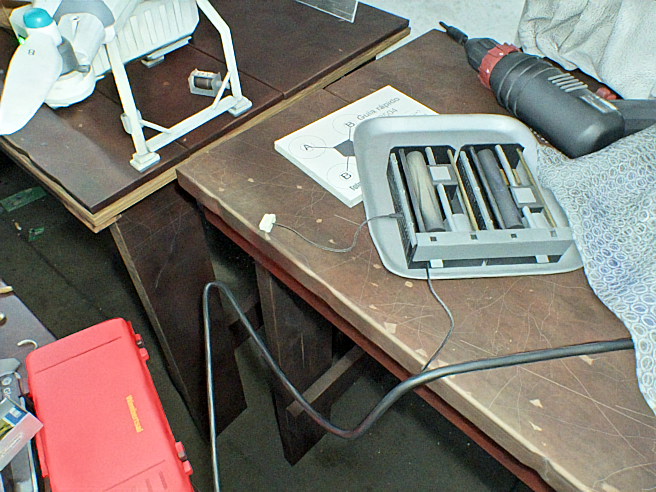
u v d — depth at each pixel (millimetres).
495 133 544
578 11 605
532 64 542
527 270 421
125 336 641
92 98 598
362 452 1143
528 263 434
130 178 505
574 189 501
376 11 748
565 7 601
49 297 1422
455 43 694
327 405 988
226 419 1156
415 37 752
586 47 639
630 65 584
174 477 529
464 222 428
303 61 654
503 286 423
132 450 547
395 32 719
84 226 1601
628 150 541
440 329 395
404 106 578
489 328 396
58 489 521
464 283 425
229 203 488
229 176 513
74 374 605
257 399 1225
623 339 383
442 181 447
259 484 1098
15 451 543
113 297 1422
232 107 571
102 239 1565
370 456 1137
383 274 431
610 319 402
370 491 1089
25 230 1589
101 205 487
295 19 731
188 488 538
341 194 484
